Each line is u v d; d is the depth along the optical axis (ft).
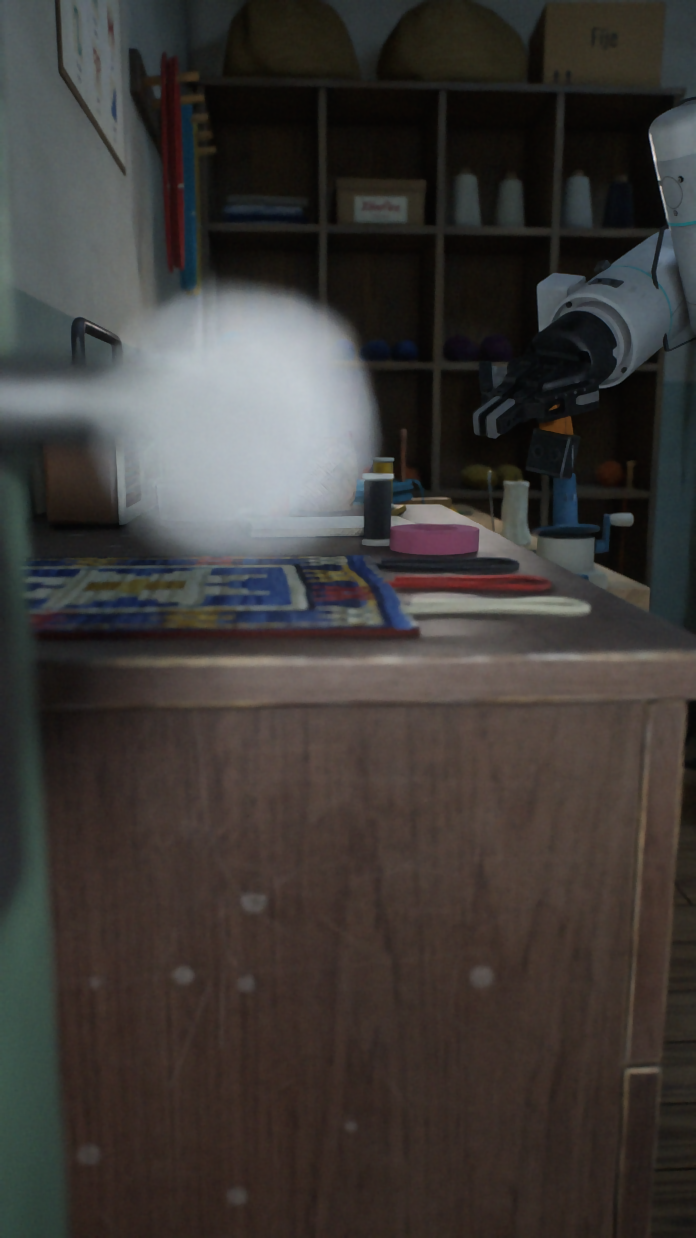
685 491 10.901
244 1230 1.621
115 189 5.291
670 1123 4.958
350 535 2.856
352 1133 1.599
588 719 1.491
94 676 1.392
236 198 9.216
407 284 10.274
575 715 1.489
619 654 1.437
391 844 1.509
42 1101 0.820
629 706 1.491
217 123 9.870
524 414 2.982
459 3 9.112
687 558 11.045
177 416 0.248
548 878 1.536
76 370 0.583
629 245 9.735
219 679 1.404
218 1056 1.558
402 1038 1.573
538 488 9.779
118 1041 1.543
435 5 9.082
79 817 1.470
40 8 3.661
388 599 1.785
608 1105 1.619
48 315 3.739
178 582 1.967
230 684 1.406
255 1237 1.624
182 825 1.483
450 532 2.458
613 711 1.491
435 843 1.513
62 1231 0.895
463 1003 1.568
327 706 1.462
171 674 1.398
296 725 1.464
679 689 1.449
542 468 3.285
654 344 3.278
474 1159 1.622
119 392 0.582
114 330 5.227
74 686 1.393
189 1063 1.558
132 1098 1.563
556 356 3.138
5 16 3.181
